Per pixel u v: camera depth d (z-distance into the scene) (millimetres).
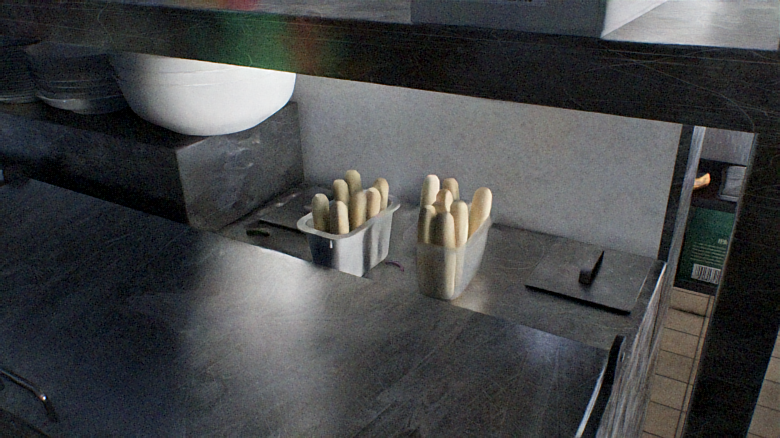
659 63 361
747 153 2739
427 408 698
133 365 791
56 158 1258
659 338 1315
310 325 830
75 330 857
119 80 1057
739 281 390
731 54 341
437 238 917
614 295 950
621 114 383
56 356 815
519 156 1122
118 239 1049
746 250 381
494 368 741
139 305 893
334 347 791
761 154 356
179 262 978
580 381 715
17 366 805
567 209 1116
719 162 2774
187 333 835
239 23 506
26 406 745
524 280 1006
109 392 754
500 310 934
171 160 1078
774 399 2215
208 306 880
